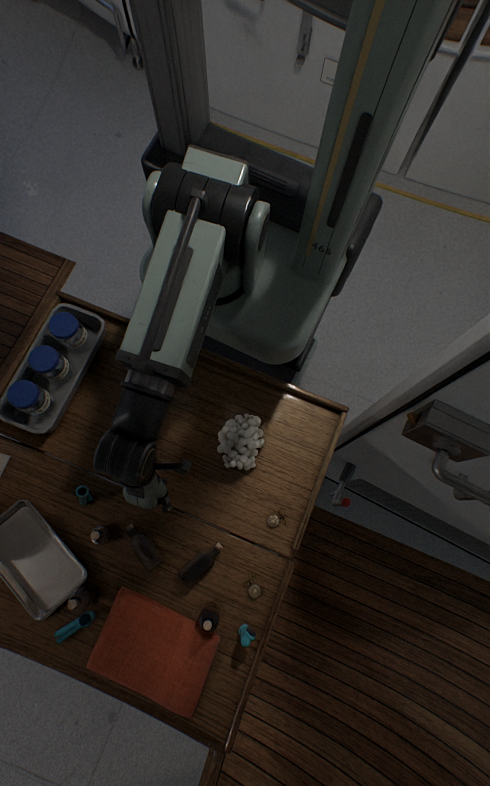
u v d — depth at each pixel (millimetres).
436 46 497
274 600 836
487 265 1890
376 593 1540
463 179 1907
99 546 865
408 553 1576
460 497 809
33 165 1978
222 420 937
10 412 919
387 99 435
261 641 808
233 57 1844
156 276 581
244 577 855
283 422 938
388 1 386
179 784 1401
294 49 1726
